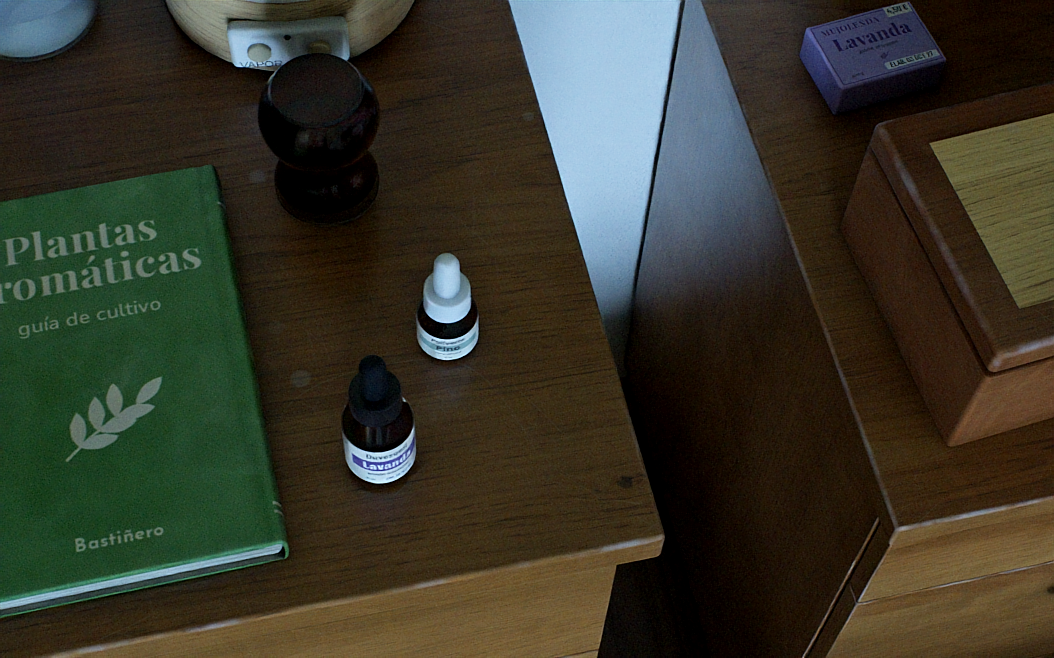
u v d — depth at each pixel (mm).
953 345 938
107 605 747
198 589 752
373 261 845
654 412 1617
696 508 1511
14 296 802
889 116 1109
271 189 865
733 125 1176
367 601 758
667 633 1723
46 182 862
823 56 1095
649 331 1573
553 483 786
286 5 853
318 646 833
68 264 813
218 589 753
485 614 847
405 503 778
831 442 1085
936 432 989
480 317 830
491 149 883
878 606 1112
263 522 748
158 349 790
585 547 770
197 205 833
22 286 805
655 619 1731
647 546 777
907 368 1011
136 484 754
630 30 1283
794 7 1155
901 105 1114
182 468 759
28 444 762
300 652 834
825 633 1181
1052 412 987
